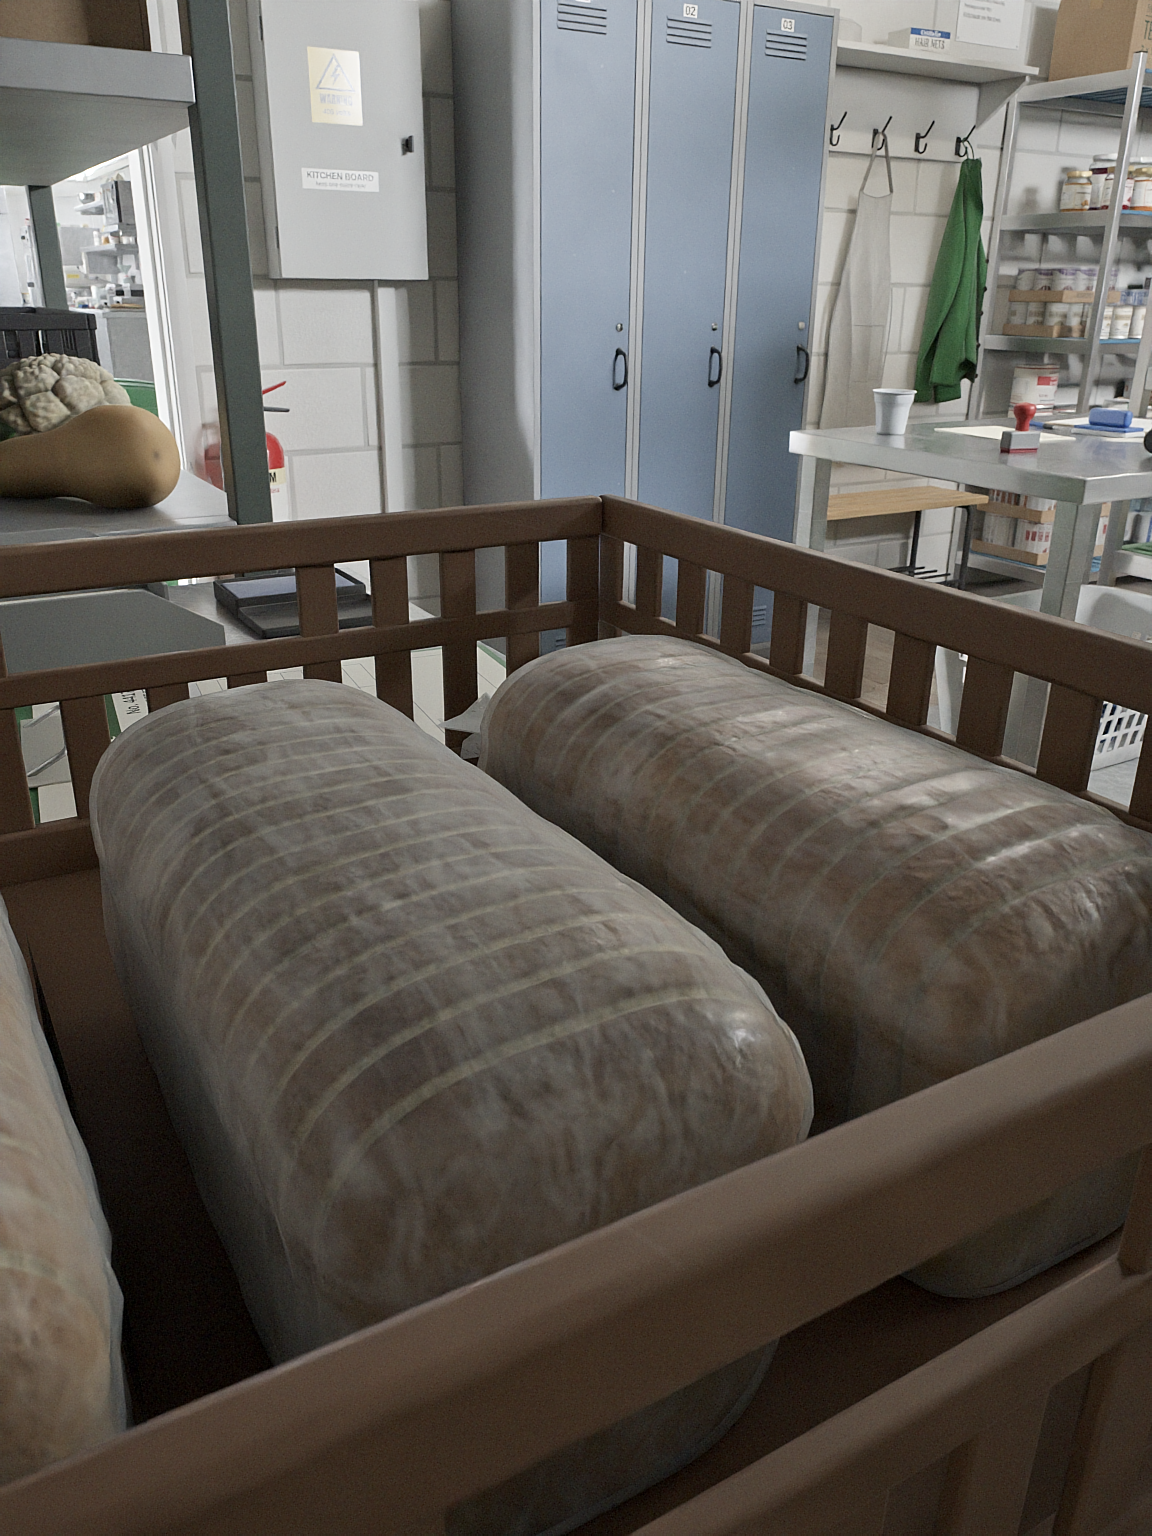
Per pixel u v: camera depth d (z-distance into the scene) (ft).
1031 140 13.783
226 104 3.250
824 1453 0.535
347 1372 0.372
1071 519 5.758
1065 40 12.891
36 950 1.497
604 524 1.951
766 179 10.460
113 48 3.078
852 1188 0.455
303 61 9.291
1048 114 13.784
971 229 13.191
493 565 11.286
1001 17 12.976
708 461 11.147
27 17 3.109
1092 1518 0.716
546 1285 0.405
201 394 10.111
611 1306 0.403
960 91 12.969
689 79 9.783
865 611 1.459
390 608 1.818
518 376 10.187
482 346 10.663
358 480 11.058
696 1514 0.507
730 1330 0.440
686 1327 0.425
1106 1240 1.058
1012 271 14.312
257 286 10.047
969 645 1.325
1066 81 12.741
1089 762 1.237
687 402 10.813
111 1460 0.344
